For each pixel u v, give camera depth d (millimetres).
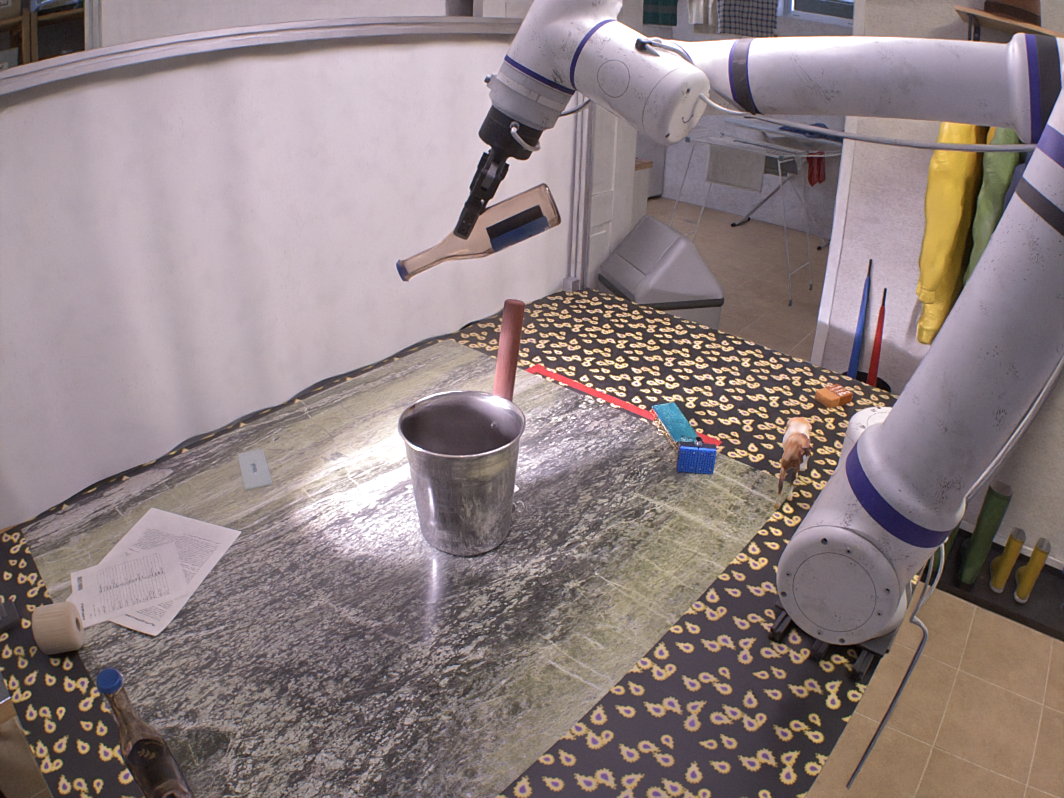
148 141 1139
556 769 806
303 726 833
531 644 991
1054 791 1352
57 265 1069
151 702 825
